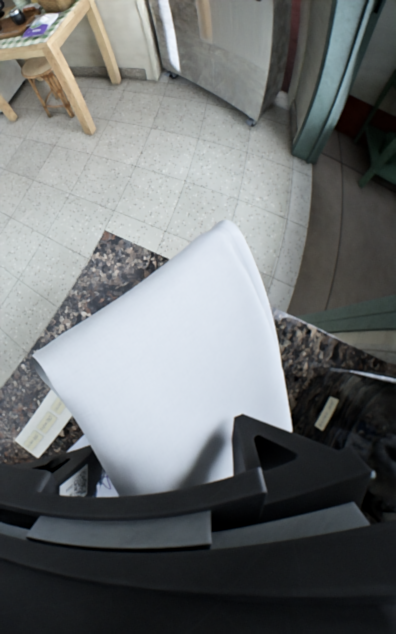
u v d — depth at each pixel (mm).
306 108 532
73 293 361
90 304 338
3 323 1301
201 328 66
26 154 1820
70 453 62
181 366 59
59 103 1880
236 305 69
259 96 726
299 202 638
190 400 51
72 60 1793
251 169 872
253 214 800
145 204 1167
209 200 969
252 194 833
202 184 1021
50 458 60
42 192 1581
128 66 1503
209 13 687
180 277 79
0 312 1346
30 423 283
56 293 1225
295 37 752
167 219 1066
